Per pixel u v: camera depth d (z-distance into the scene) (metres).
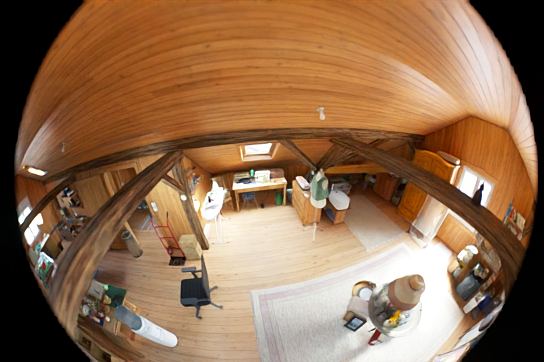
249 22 0.604
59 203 1.534
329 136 2.496
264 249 3.083
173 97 1.162
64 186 1.237
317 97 1.558
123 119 1.155
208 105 1.443
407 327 0.859
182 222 2.667
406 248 2.595
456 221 2.053
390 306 1.124
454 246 1.981
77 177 1.657
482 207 0.508
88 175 1.767
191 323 1.498
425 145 3.020
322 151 3.952
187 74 0.946
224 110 1.602
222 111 1.614
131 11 0.176
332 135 2.495
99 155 1.659
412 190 3.187
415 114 1.872
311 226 3.398
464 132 1.723
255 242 3.265
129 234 2.351
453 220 2.152
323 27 0.646
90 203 1.845
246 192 4.276
